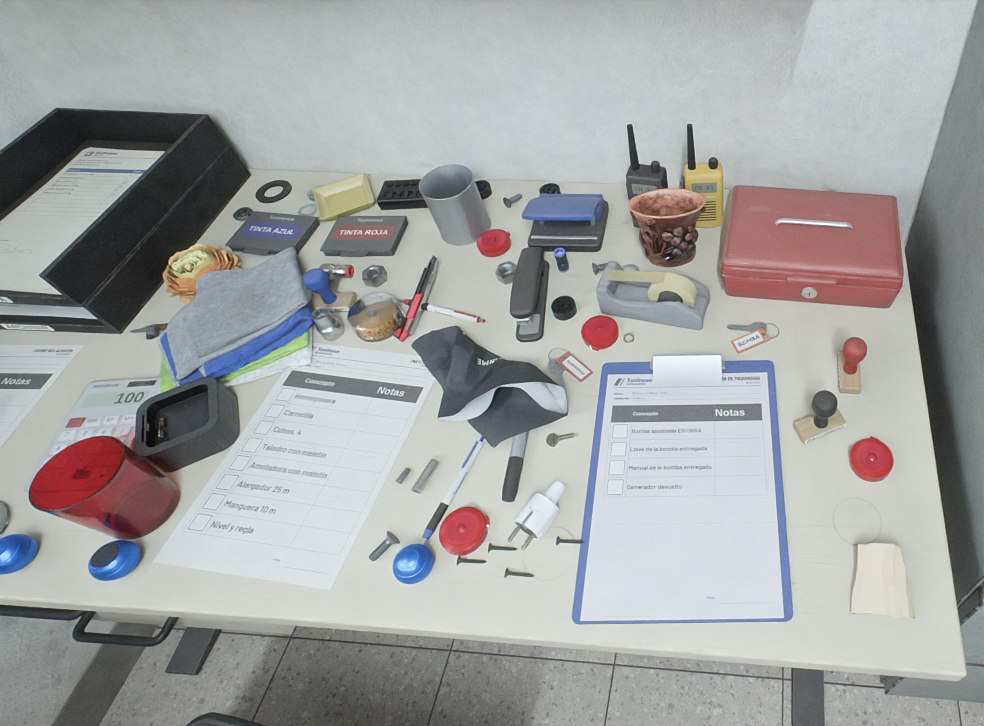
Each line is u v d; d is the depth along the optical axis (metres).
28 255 0.928
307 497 0.766
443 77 0.999
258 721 1.239
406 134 1.089
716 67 0.953
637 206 0.946
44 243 0.943
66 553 0.728
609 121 1.039
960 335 0.853
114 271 0.912
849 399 0.848
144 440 0.771
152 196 0.962
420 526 0.743
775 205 0.969
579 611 0.681
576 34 0.929
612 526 0.738
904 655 0.655
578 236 1.019
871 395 0.852
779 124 1.020
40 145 1.037
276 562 0.718
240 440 0.815
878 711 1.241
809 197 0.980
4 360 0.897
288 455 0.801
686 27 0.909
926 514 0.749
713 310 0.945
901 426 0.822
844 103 0.982
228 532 0.740
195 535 0.738
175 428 0.798
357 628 0.690
